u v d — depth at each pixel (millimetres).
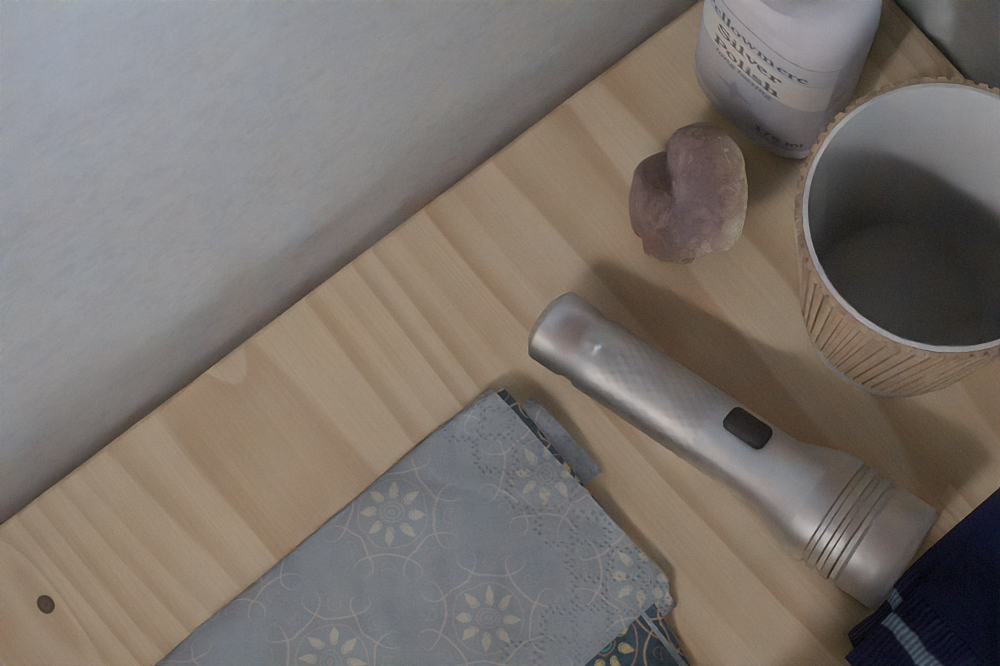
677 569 858
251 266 888
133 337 863
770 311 887
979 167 834
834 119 873
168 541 864
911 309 883
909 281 886
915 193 868
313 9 732
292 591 843
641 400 847
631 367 849
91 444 931
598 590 850
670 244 871
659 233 872
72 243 753
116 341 854
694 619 853
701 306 888
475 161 970
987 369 879
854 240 891
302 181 850
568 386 879
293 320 888
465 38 844
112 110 692
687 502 865
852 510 820
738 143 907
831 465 828
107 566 861
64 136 684
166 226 796
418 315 888
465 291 891
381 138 870
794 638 850
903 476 867
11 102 644
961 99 799
